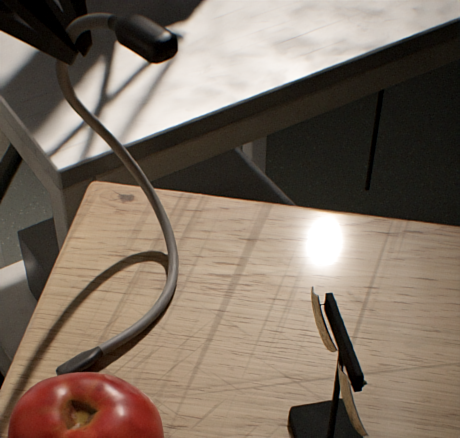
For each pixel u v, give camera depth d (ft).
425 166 5.661
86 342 1.616
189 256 1.738
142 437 1.293
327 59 2.270
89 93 2.210
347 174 5.635
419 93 6.111
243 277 1.702
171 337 1.618
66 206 2.116
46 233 3.837
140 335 1.622
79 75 2.256
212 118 2.165
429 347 1.589
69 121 2.146
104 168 2.100
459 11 2.384
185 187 3.991
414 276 1.692
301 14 2.395
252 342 1.606
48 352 1.604
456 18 2.366
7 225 5.435
